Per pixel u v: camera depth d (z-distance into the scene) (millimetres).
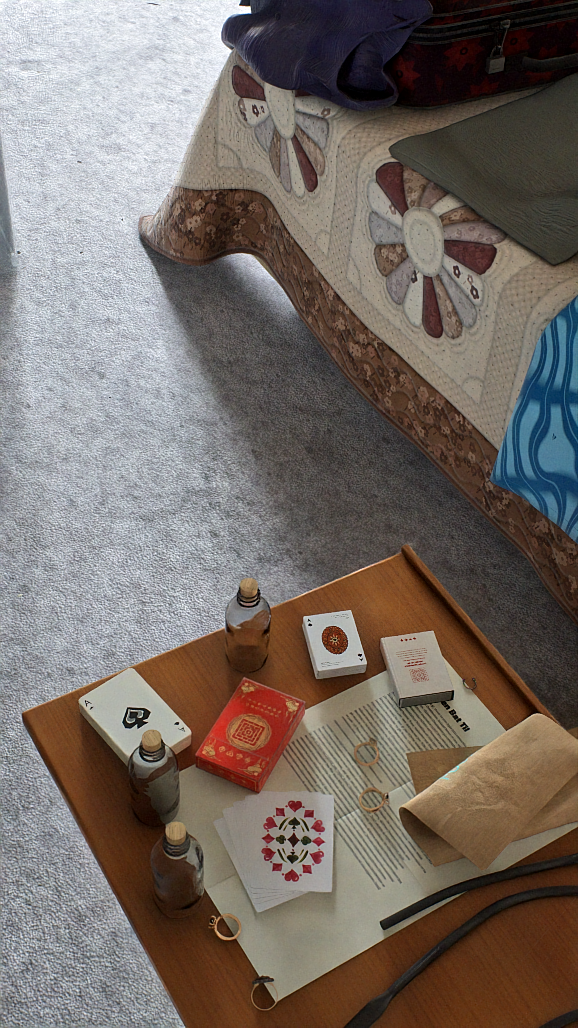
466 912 1075
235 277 2850
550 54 2330
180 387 2608
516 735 1167
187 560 2310
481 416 2189
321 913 1069
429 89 2277
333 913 1069
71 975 1806
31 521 2357
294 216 2513
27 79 3359
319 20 2333
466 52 2253
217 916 1064
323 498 2423
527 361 2036
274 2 2366
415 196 2154
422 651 1229
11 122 3223
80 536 2338
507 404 2115
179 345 2693
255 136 2553
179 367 2648
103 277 2832
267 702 1181
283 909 1070
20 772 2015
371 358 2403
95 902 1878
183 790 1139
